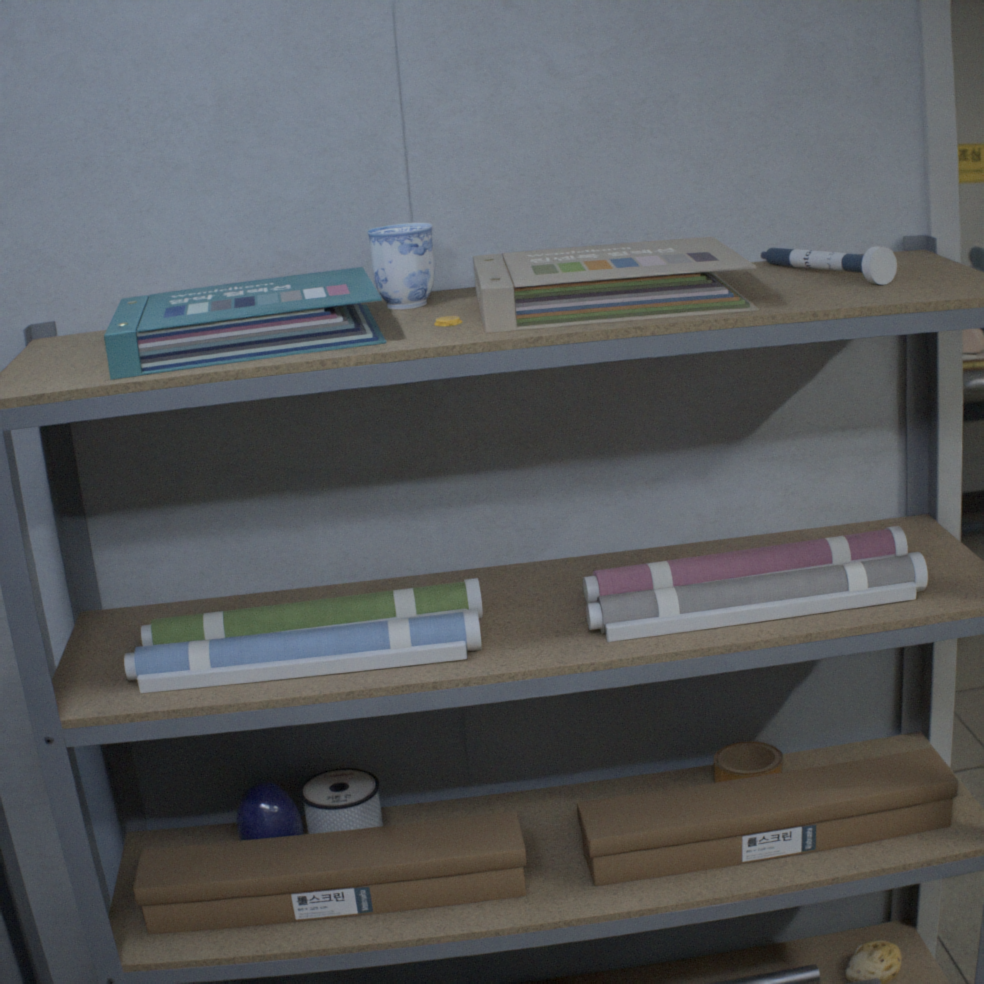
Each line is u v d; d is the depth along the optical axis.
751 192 1.863
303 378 1.512
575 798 2.041
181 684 1.653
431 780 2.070
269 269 1.825
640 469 1.962
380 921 1.779
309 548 1.943
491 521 1.961
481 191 1.825
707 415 1.950
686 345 1.548
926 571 1.727
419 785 2.070
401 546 1.957
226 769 2.029
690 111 1.822
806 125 1.843
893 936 2.192
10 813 1.906
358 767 2.051
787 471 1.987
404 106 1.781
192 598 1.946
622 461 1.956
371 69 1.762
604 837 1.794
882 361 1.955
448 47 1.764
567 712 2.061
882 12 1.806
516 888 1.806
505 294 1.548
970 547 5.120
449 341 1.535
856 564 1.732
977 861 1.804
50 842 1.926
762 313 1.553
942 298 1.573
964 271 1.727
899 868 1.790
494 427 1.922
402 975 2.170
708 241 1.743
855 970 2.082
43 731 1.595
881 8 1.805
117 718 1.604
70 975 1.997
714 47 1.800
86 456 1.870
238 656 1.662
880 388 1.966
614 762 2.094
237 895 1.761
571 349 1.535
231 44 1.731
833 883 1.784
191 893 1.753
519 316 1.562
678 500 1.982
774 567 1.802
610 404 1.930
